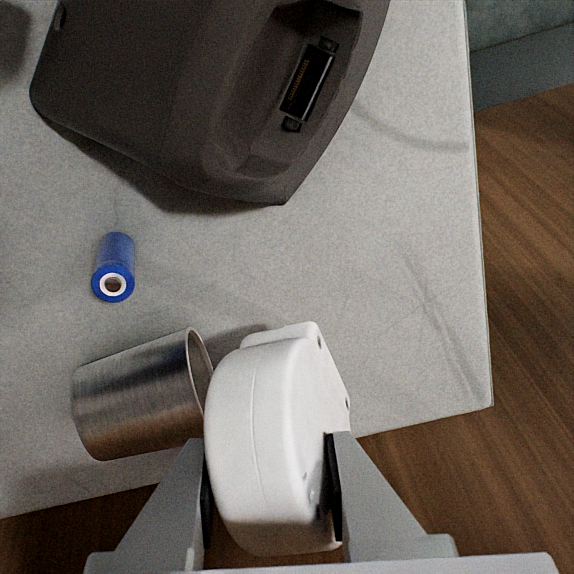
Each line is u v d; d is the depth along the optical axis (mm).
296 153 317
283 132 317
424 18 335
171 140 273
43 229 351
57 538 534
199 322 381
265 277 375
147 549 223
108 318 373
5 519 564
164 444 354
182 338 353
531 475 478
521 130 916
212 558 485
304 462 255
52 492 411
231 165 283
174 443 354
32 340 373
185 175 279
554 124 907
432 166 363
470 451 507
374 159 358
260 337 298
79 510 552
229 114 283
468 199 373
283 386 256
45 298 365
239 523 257
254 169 299
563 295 624
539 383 545
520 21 1217
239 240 366
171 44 269
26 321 368
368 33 315
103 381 350
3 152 335
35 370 380
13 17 313
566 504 453
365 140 354
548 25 1225
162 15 271
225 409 259
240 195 299
